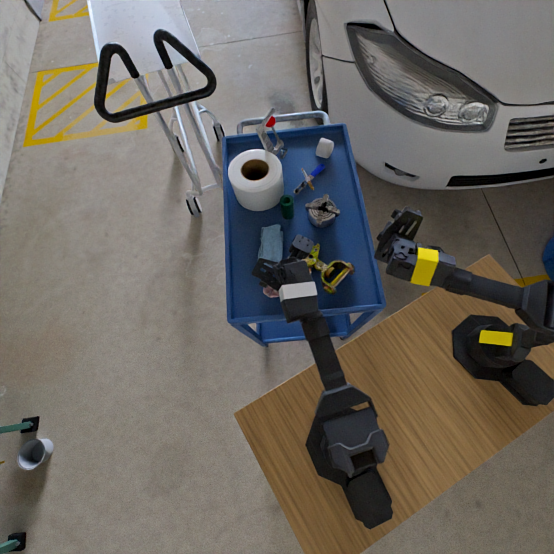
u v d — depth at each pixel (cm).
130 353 159.0
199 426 144.8
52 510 136.2
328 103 158.2
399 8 112.6
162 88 227.3
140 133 212.8
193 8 259.3
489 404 87.2
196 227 183.4
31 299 173.2
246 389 149.5
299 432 87.6
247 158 86.5
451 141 120.6
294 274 57.0
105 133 214.8
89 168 204.4
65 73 239.6
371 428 49.4
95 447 144.3
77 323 166.5
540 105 108.4
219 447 141.1
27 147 214.4
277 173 84.1
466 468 82.1
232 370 153.0
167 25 109.6
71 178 202.3
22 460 139.4
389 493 81.2
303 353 153.9
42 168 206.9
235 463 138.5
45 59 247.0
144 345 160.1
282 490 82.9
